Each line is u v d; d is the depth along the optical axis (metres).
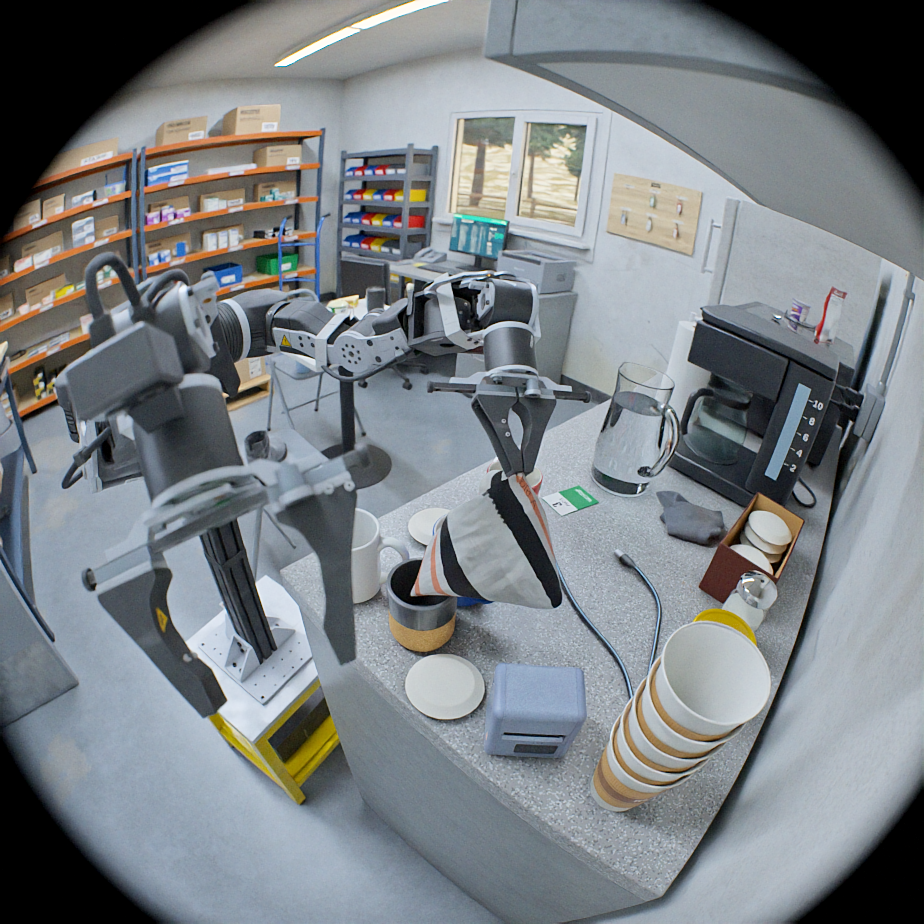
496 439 0.501
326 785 1.153
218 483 0.212
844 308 1.172
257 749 0.830
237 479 0.221
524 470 0.478
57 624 1.348
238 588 0.827
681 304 2.607
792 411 0.704
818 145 0.144
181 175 2.735
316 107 3.583
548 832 0.394
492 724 0.407
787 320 1.159
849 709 0.286
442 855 0.811
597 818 0.389
